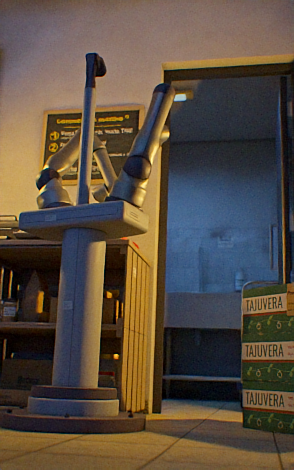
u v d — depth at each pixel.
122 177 2.208
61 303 2.153
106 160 2.647
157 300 3.112
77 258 2.163
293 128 3.196
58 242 2.600
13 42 3.574
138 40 3.412
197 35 3.347
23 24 3.592
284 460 1.419
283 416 2.164
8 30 3.602
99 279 2.187
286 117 3.309
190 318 4.844
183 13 3.398
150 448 1.550
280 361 2.217
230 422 2.573
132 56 3.394
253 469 1.258
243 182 5.686
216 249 5.572
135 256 2.695
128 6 3.480
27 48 3.544
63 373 2.073
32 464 1.209
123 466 1.230
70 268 2.162
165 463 1.295
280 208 3.384
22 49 3.550
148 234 3.119
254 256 5.488
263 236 5.516
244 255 5.508
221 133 5.654
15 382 2.794
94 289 2.159
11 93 3.490
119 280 3.056
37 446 1.500
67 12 3.552
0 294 2.962
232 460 1.384
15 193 3.327
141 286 2.834
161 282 3.131
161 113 2.309
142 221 2.199
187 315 4.855
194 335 5.425
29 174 3.339
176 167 5.854
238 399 5.209
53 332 2.771
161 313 3.091
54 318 2.562
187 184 5.790
